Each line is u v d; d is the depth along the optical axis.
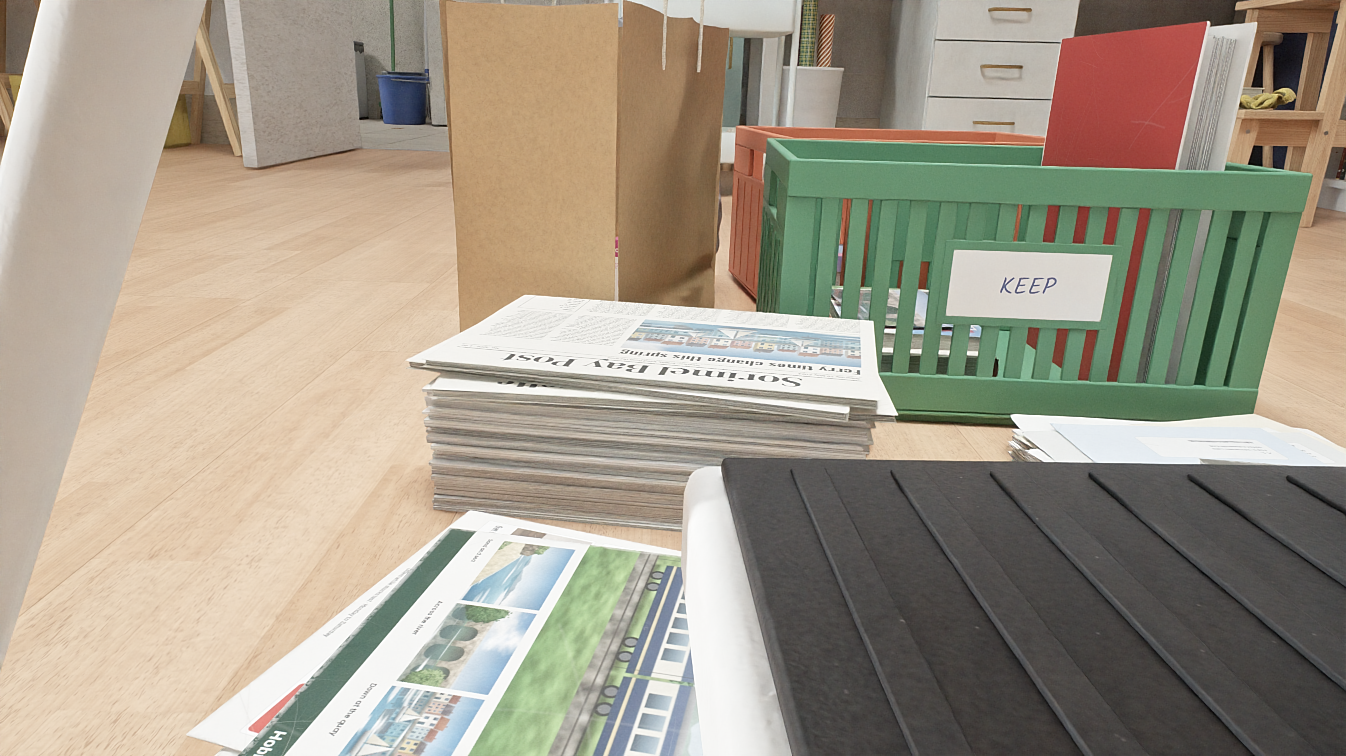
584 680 0.393
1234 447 0.661
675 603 0.453
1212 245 0.729
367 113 5.765
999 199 0.723
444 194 2.221
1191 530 0.111
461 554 0.493
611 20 0.697
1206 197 0.716
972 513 0.116
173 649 0.450
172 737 0.392
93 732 0.394
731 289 1.285
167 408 0.766
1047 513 0.114
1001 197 0.723
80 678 0.428
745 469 0.127
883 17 3.294
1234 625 0.093
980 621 0.092
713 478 0.131
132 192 0.134
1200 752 0.075
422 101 5.327
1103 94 0.847
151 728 0.397
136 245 1.452
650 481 0.571
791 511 0.115
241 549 0.545
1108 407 0.771
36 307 0.133
